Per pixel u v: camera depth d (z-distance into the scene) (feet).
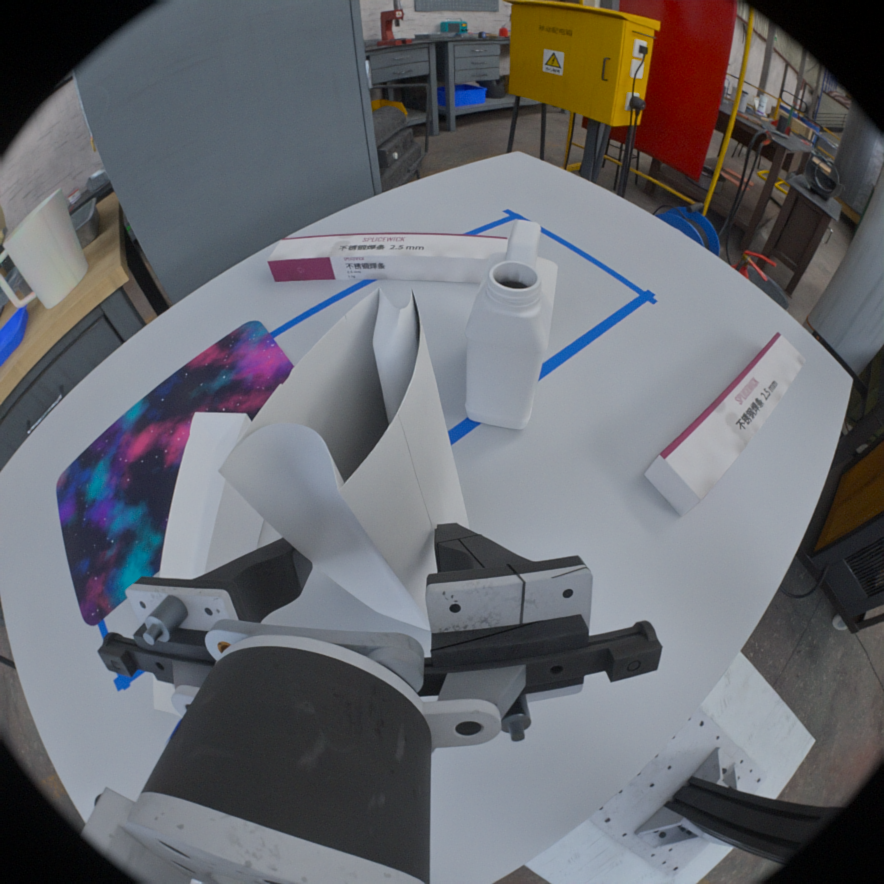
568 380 1.371
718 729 1.334
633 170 5.717
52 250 1.286
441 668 0.315
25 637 0.864
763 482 1.162
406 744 0.212
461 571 0.358
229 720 0.170
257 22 0.952
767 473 1.177
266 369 1.419
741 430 1.112
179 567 0.841
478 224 1.856
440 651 0.313
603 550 1.089
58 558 1.055
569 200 2.009
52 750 0.639
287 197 1.948
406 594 0.677
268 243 2.096
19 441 1.658
